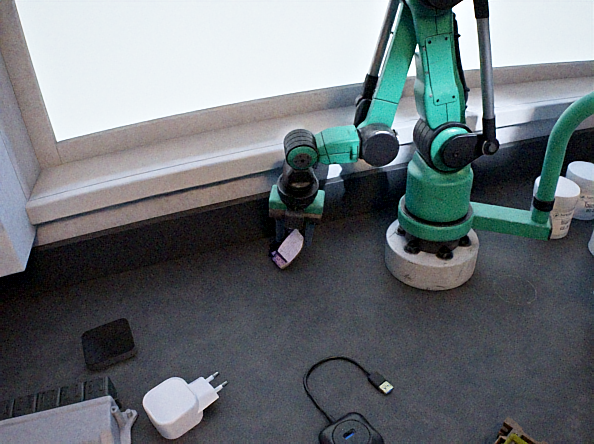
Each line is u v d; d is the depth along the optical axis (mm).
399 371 535
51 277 699
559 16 893
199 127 787
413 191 607
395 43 510
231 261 741
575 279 635
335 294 657
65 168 723
